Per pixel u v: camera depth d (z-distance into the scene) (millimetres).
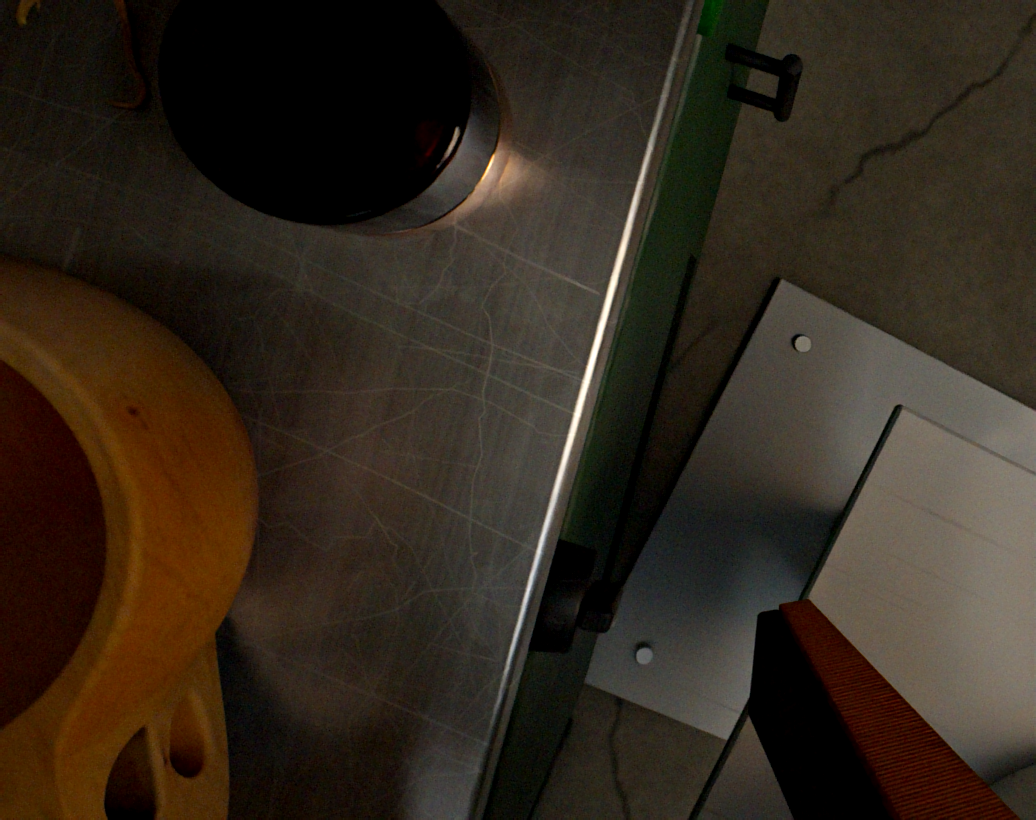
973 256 1122
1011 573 448
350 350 268
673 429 1058
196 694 244
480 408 276
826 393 1078
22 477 244
